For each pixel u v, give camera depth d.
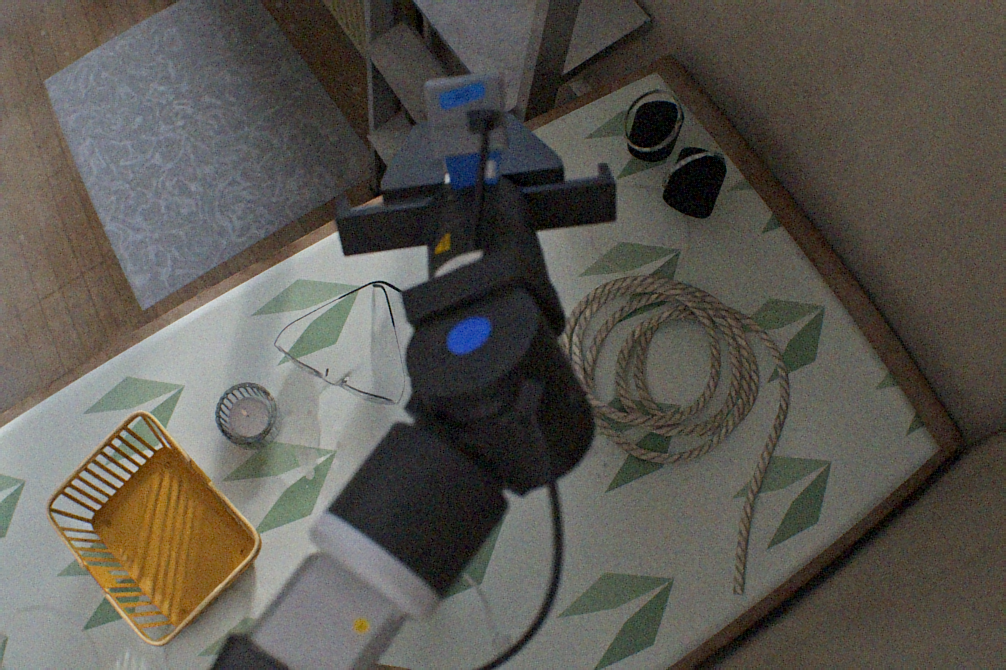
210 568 0.712
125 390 0.771
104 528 0.718
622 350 0.793
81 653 0.676
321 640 0.286
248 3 1.955
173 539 0.719
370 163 1.790
